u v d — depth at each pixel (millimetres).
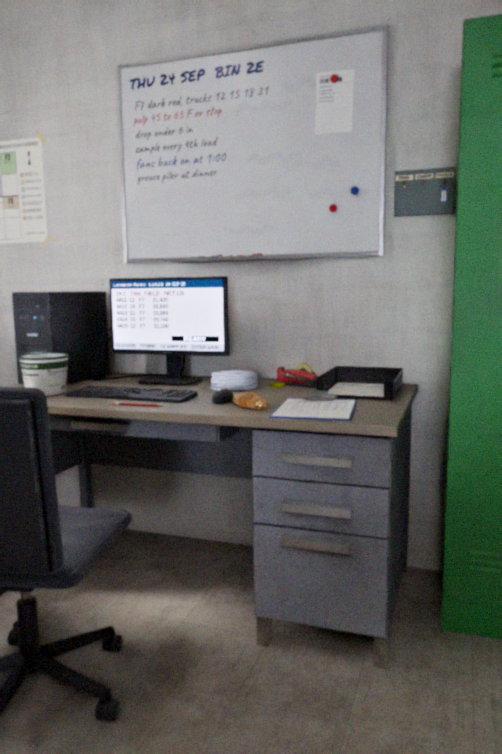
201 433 1832
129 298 2383
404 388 2181
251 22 2298
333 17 2200
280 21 2263
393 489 1739
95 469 2825
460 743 1465
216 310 2271
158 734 1505
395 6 2129
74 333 2376
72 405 1918
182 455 2604
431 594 2182
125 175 2545
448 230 2178
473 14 2054
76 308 2382
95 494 2846
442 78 2113
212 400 1928
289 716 1564
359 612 1729
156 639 1918
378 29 2142
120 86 2491
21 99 2669
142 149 2503
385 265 2267
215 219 2444
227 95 2355
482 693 1645
